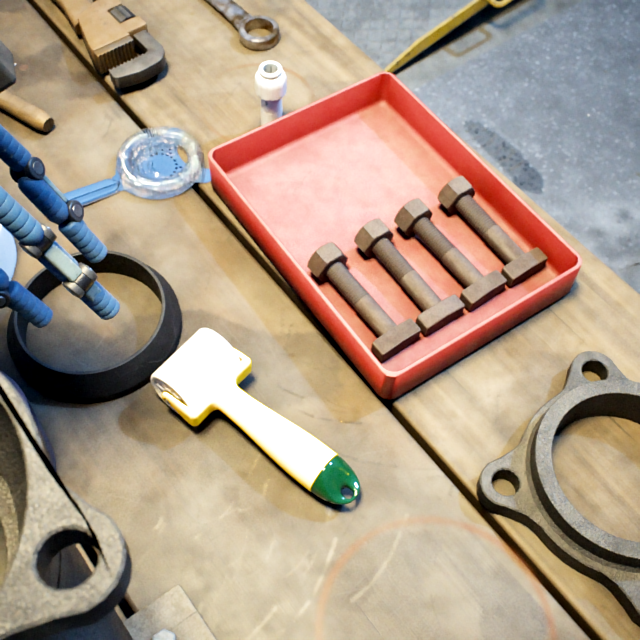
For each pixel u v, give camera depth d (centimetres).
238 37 100.8
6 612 30.2
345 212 86.2
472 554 68.4
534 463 68.8
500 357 78.2
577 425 74.7
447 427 74.3
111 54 95.2
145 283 81.3
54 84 95.9
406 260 80.7
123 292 81.1
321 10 224.8
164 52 95.6
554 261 82.1
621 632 65.4
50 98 94.7
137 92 95.5
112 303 58.0
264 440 70.0
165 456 72.2
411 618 65.6
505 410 75.3
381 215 86.2
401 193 87.8
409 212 82.2
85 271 55.1
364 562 67.8
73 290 54.8
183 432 73.5
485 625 65.4
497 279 79.9
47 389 74.1
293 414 74.6
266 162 89.6
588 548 66.0
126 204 86.8
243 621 65.2
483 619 65.7
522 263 80.9
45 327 78.8
